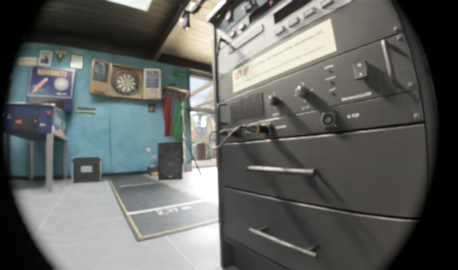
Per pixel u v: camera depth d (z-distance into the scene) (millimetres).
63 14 2438
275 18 437
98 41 3245
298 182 377
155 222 1014
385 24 250
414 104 224
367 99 289
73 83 2834
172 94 3989
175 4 2582
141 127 3590
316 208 342
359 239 273
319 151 343
